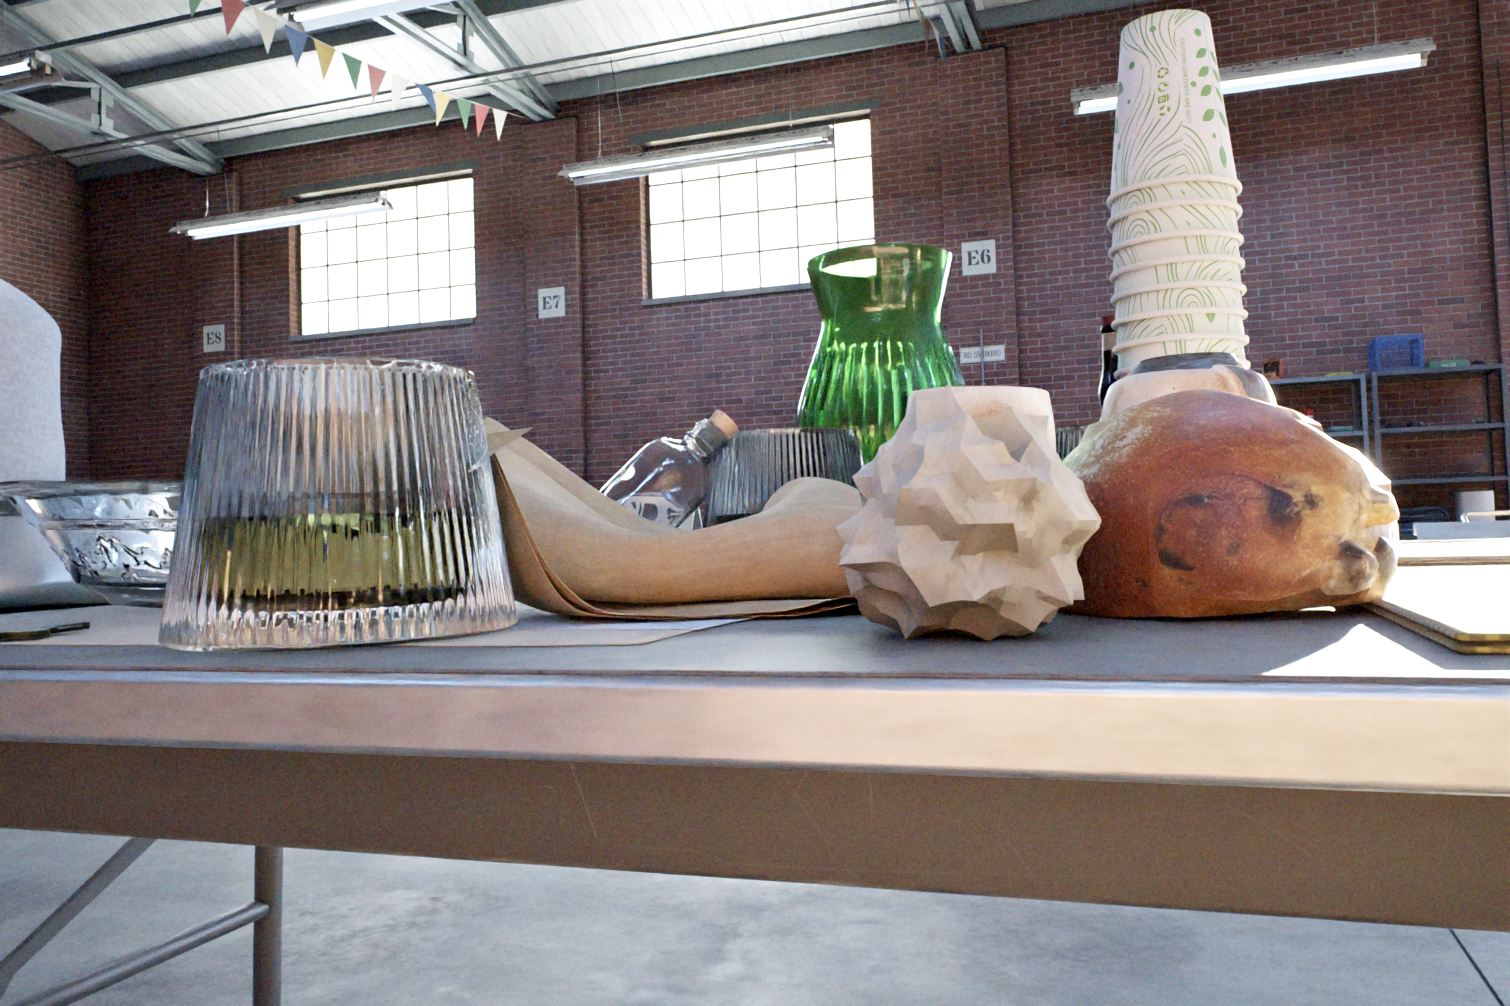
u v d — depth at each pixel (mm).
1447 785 188
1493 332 9258
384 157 12714
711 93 11497
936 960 2036
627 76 11621
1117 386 469
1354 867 227
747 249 11490
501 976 2028
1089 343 10254
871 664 233
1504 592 321
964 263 10526
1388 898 224
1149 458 312
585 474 11766
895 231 10848
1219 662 219
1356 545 298
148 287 13731
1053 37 10444
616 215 11784
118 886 2647
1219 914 2223
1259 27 9887
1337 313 9626
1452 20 9422
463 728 247
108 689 278
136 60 11896
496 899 2460
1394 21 9557
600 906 2391
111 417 13850
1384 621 287
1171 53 702
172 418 13549
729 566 390
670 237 11762
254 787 312
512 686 243
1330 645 240
